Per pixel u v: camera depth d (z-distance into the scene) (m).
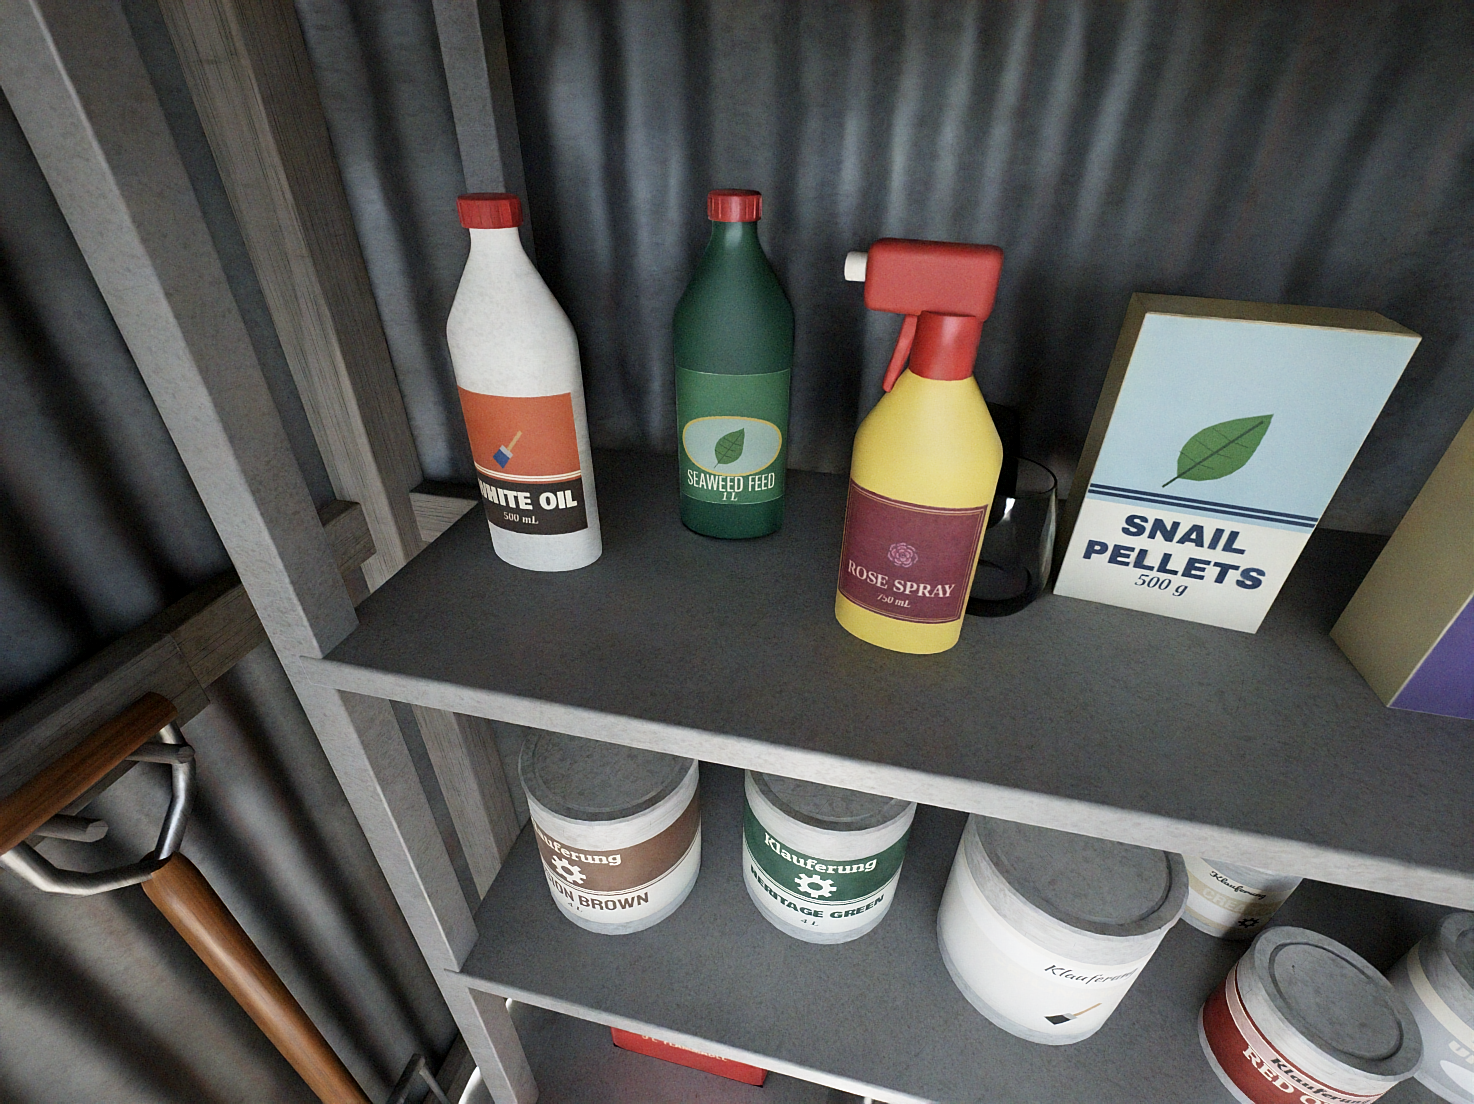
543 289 0.412
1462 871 0.312
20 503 0.507
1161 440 0.413
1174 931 0.682
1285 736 0.379
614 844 0.590
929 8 0.489
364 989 0.967
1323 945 0.558
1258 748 0.372
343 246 0.661
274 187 0.596
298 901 0.828
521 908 0.692
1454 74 0.451
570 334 0.424
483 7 0.489
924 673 0.418
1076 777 0.353
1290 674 0.422
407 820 0.530
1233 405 0.390
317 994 0.867
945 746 0.370
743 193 0.421
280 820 0.770
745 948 0.662
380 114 0.621
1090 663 0.428
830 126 0.545
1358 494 0.602
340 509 0.761
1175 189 0.516
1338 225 0.512
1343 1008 0.519
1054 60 0.497
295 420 0.725
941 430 0.354
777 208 0.590
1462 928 0.571
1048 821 0.352
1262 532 0.420
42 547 0.523
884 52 0.514
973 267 0.317
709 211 0.435
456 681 0.406
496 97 0.517
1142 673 0.421
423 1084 1.156
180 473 0.607
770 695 0.400
